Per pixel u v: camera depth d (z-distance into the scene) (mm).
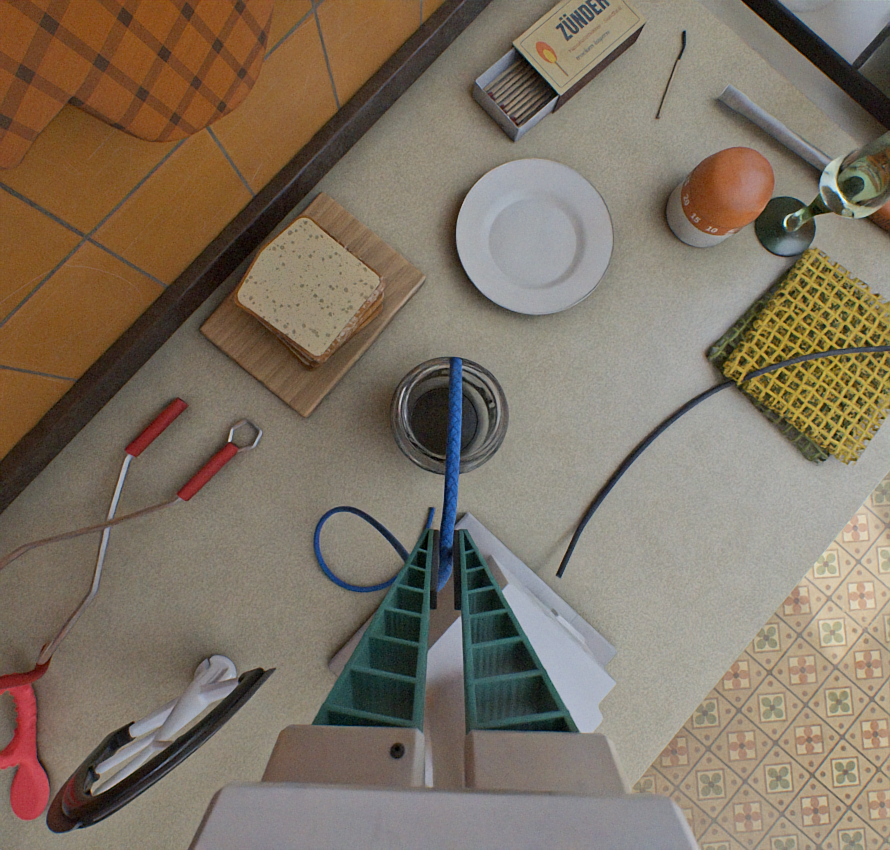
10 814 350
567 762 68
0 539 359
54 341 297
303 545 367
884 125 413
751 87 400
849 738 1262
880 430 390
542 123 391
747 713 1254
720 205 338
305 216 332
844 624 1276
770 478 384
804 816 1247
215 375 371
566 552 361
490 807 52
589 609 374
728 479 383
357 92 358
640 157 393
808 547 383
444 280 381
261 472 369
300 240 330
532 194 379
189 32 185
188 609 362
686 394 385
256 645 362
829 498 386
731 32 401
